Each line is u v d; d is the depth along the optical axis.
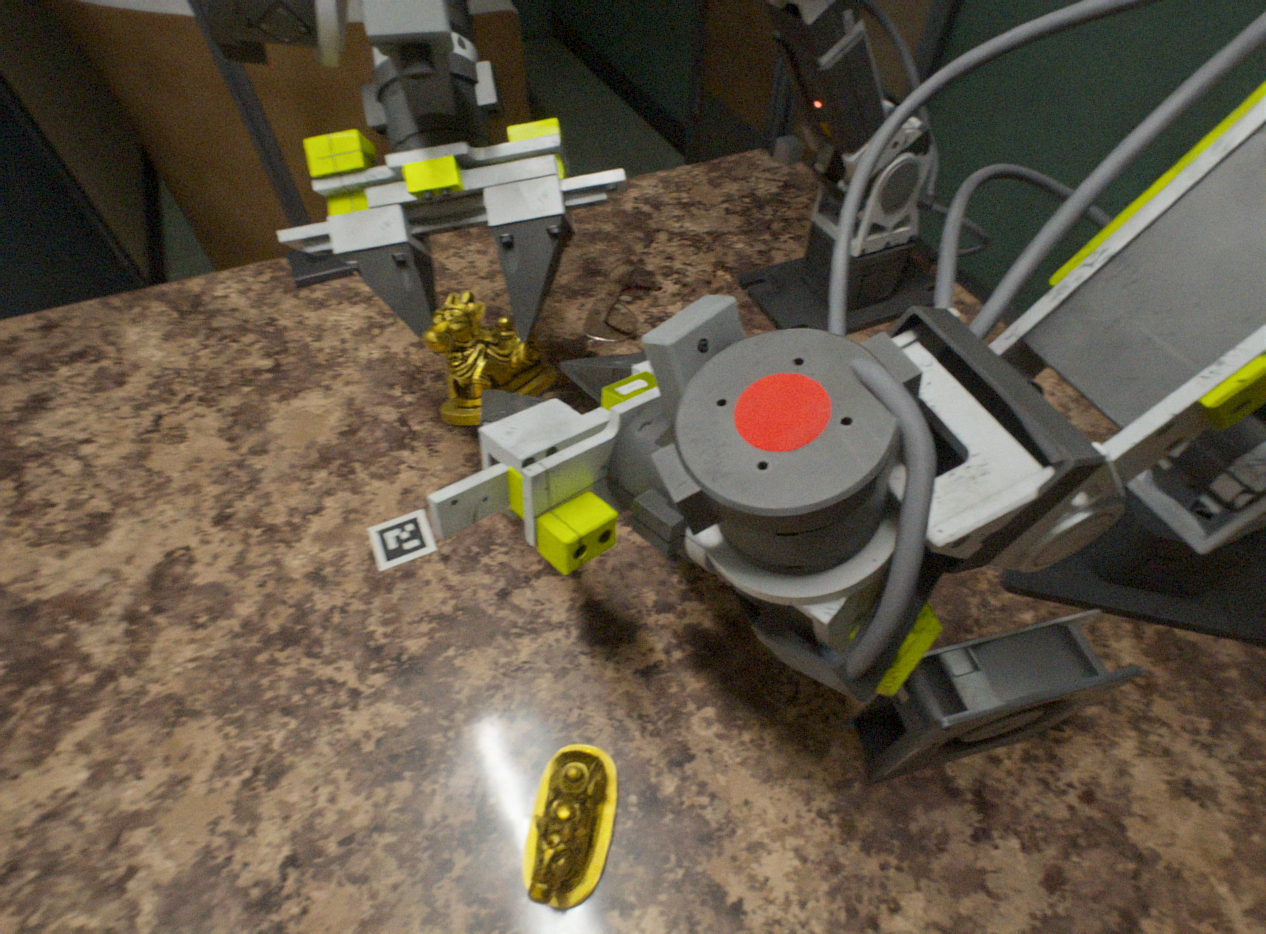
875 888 0.370
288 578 0.482
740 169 0.883
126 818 0.382
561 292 0.705
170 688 0.430
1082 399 0.623
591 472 0.283
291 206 0.656
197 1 0.514
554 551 0.272
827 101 0.495
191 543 0.499
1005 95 1.264
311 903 0.358
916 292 0.704
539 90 2.779
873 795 0.400
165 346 0.635
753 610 0.288
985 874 0.376
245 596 0.472
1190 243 0.212
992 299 0.230
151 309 0.669
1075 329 0.232
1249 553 0.428
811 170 0.893
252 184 1.390
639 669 0.446
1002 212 1.356
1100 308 0.228
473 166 0.356
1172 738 0.426
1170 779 0.411
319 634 0.456
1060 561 0.497
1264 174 0.201
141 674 0.435
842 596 0.200
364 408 0.591
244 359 0.627
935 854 0.381
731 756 0.412
